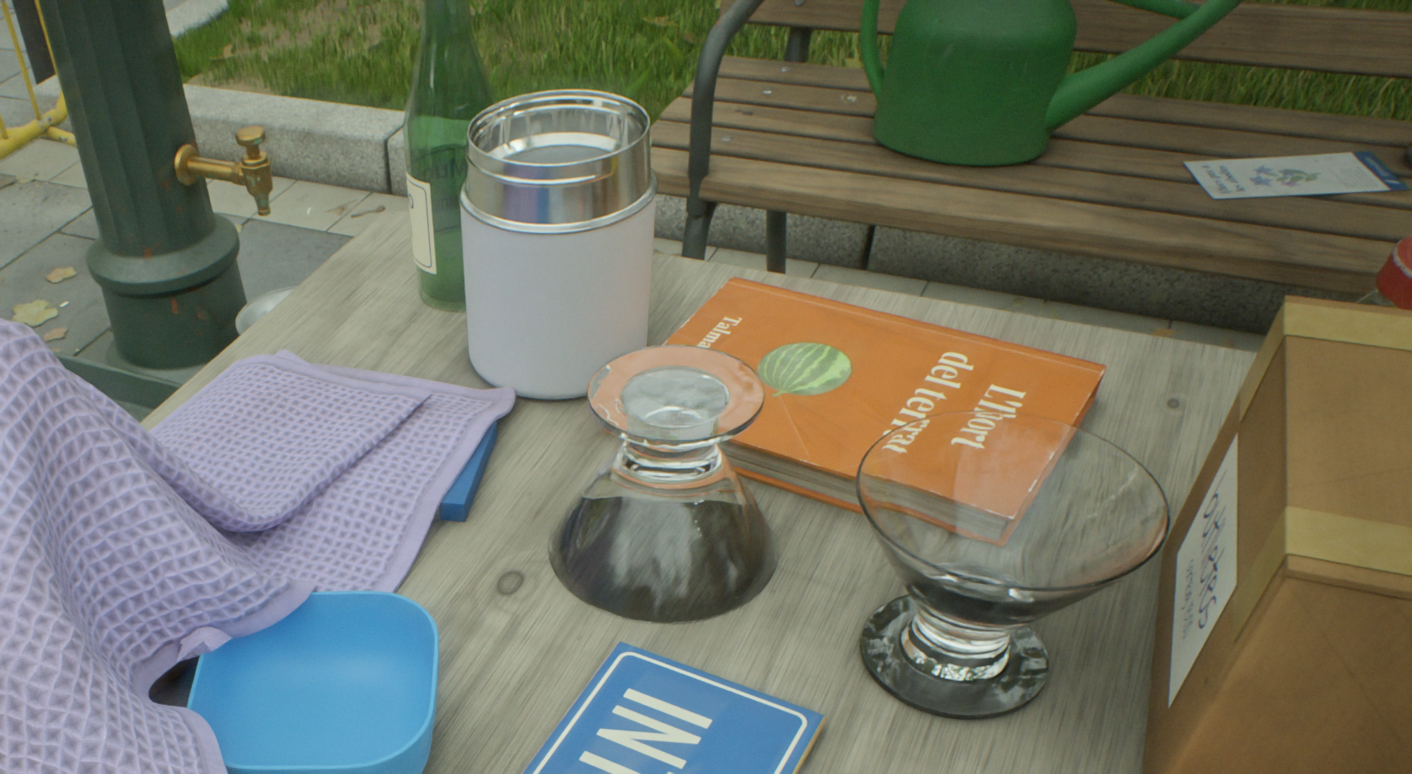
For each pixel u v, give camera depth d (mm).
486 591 564
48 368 445
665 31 2820
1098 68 1385
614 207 591
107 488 457
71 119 1851
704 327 667
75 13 1686
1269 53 1473
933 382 612
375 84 2745
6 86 3296
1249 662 381
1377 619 354
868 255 2238
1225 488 456
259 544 599
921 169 1486
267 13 3188
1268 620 369
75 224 2653
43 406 439
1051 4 1357
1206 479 495
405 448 625
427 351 714
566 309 620
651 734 484
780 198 1498
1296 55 1462
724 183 1521
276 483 602
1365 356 422
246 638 512
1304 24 1446
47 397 441
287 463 613
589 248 597
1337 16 1428
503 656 533
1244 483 432
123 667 481
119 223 1908
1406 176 1380
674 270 753
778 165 1529
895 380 616
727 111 1656
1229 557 421
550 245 595
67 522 449
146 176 1850
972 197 1425
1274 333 449
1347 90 2236
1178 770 422
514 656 533
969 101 1427
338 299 766
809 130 1592
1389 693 368
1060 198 1420
